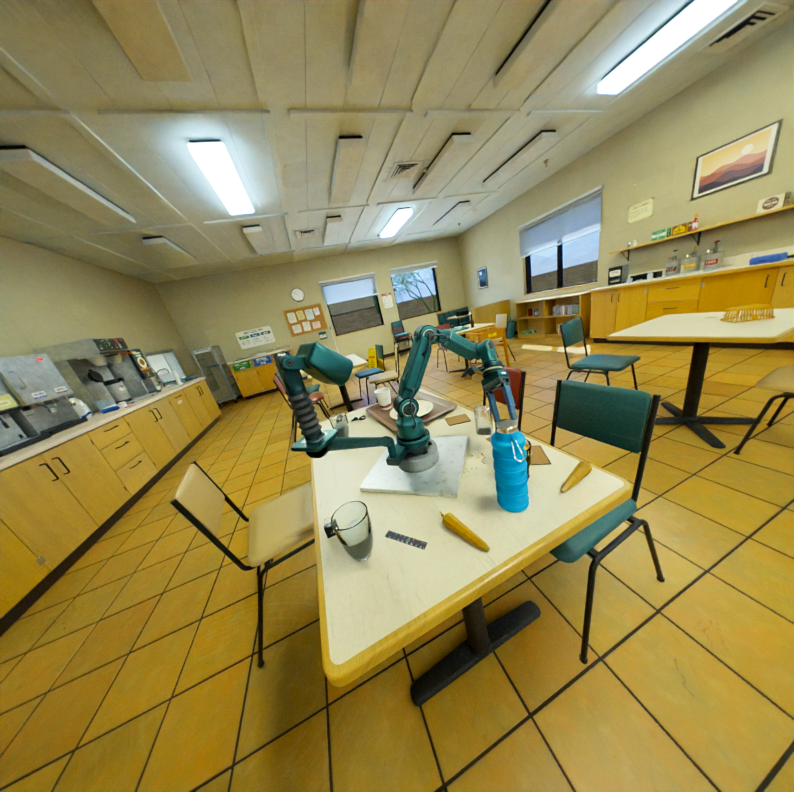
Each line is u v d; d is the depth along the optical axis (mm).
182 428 3623
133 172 2340
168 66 1498
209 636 1211
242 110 1998
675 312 3297
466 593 462
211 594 1420
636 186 3689
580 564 1154
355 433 1221
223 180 2606
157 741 910
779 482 1314
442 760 742
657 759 671
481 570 492
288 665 1036
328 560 588
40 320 2935
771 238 2810
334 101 2110
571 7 1693
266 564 1028
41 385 2227
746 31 2355
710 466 1499
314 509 768
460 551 539
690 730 700
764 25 2356
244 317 6338
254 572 1495
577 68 2354
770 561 1013
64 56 1427
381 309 7452
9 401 1970
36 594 1659
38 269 3112
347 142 2526
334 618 469
